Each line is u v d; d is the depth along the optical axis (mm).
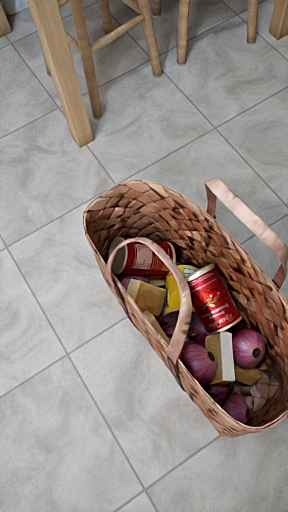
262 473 845
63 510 839
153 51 1180
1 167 1166
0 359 961
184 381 709
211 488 840
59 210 1104
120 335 968
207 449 867
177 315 871
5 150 1188
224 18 1344
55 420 905
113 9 1387
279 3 1210
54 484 857
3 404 923
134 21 1079
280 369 818
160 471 856
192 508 828
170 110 1212
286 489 833
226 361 794
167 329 897
